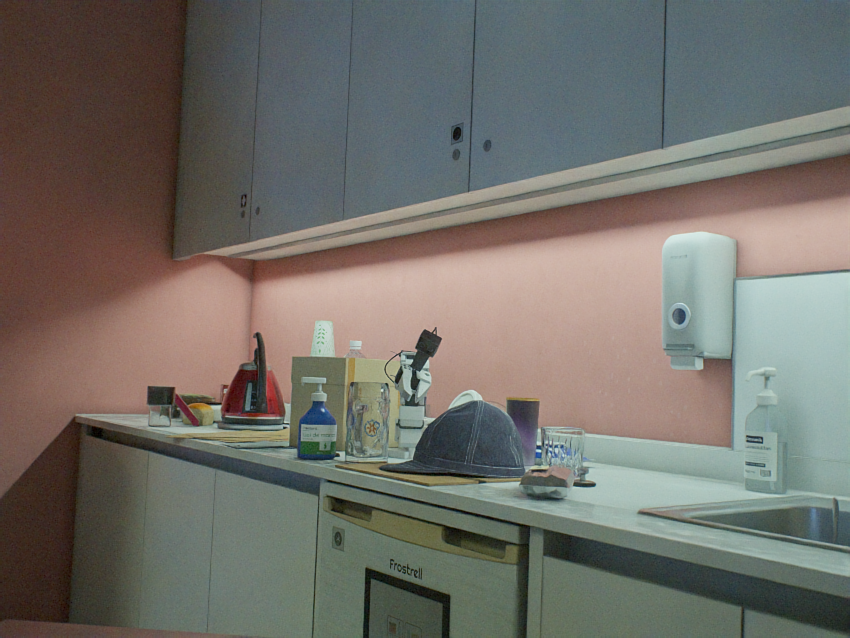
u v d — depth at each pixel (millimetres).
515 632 1241
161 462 2400
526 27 1742
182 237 3145
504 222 2256
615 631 1110
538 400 1788
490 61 1825
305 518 1753
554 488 1319
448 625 1352
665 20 1467
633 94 1510
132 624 2494
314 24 2455
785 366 1590
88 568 2852
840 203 1545
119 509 2649
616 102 1539
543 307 2121
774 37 1300
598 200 2002
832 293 1528
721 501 1388
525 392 2151
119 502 2654
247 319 3405
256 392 2610
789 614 981
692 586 1085
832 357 1521
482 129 1831
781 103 1283
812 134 1422
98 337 3074
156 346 3193
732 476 1658
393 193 2081
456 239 2411
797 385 1569
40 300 2966
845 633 884
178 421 2900
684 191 1813
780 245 1632
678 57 1438
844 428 1495
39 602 2938
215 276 3334
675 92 1438
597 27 1588
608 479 1644
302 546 1755
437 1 1991
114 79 3131
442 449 1568
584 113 1600
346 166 2263
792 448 1568
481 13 1860
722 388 1710
